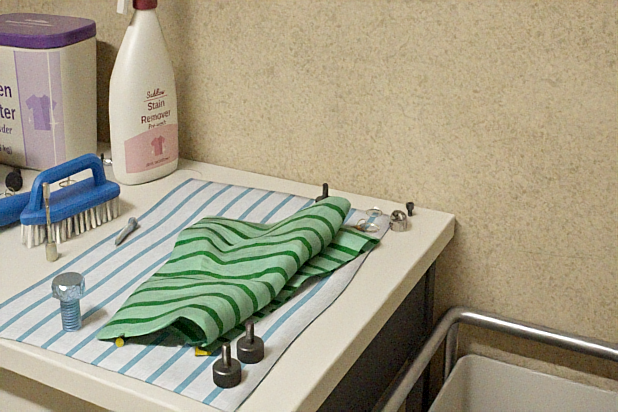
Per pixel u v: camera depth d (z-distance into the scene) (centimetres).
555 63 97.2
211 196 111.2
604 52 94.3
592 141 97.5
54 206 98.8
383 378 97.1
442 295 111.8
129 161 113.7
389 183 111.2
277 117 116.6
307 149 115.7
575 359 105.3
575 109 97.5
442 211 108.7
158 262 94.1
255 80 116.7
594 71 95.4
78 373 75.3
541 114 99.5
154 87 113.3
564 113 98.2
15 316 83.3
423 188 109.1
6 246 98.0
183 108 123.7
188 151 125.2
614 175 97.3
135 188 114.3
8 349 79.2
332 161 114.3
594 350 99.8
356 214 106.3
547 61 97.6
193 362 76.3
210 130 122.4
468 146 104.8
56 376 76.9
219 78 119.4
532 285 105.5
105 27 126.6
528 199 102.9
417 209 108.4
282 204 109.0
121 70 111.3
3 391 86.8
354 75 109.6
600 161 97.7
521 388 103.3
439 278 111.3
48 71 114.2
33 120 116.9
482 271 108.2
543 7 96.2
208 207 107.9
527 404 103.4
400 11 104.4
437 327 102.9
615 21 92.9
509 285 107.0
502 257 106.4
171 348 78.4
